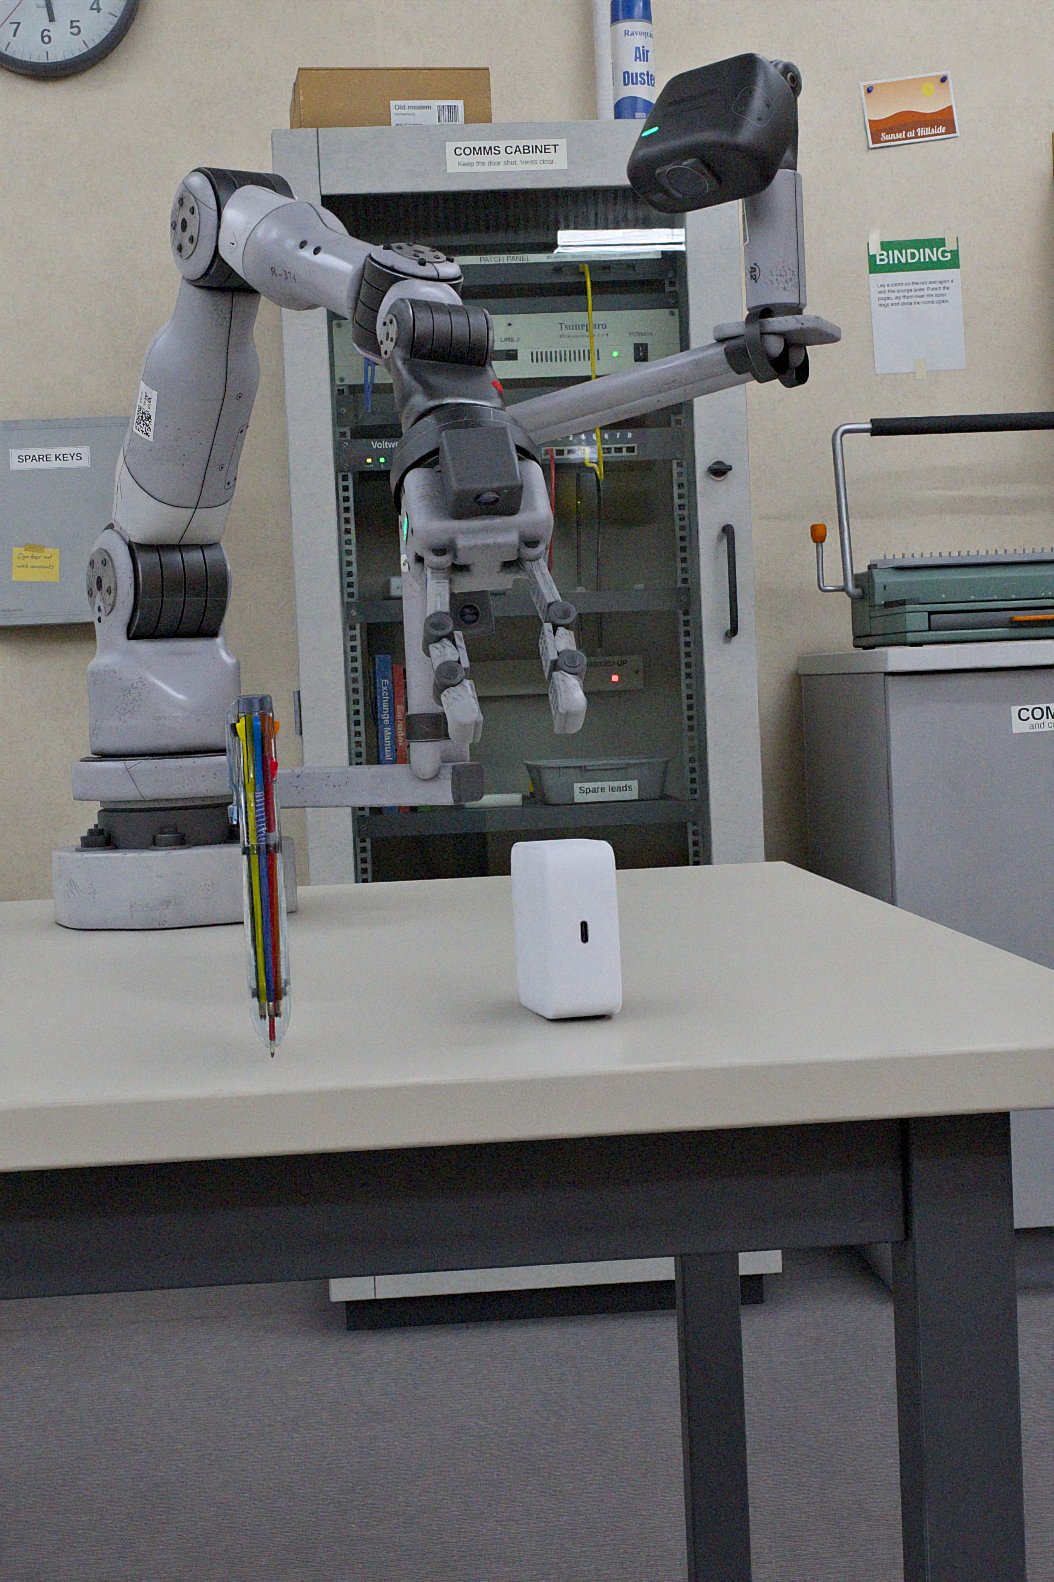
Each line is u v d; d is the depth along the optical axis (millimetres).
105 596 1345
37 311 3446
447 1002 957
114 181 3446
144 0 3437
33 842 3482
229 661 1370
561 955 876
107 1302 3237
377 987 1015
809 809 3520
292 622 3496
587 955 878
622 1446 2531
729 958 1061
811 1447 2499
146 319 3459
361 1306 3037
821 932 1149
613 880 881
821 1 3511
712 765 2987
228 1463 2534
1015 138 3543
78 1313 3186
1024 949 2994
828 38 3514
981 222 3545
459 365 1049
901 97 3526
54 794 3481
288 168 2912
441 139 2924
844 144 3524
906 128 3526
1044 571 3220
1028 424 3323
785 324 1184
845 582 3272
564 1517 2324
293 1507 2388
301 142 2911
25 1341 3058
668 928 1199
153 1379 2860
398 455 1005
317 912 1374
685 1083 782
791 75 1198
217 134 3454
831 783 3345
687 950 1099
